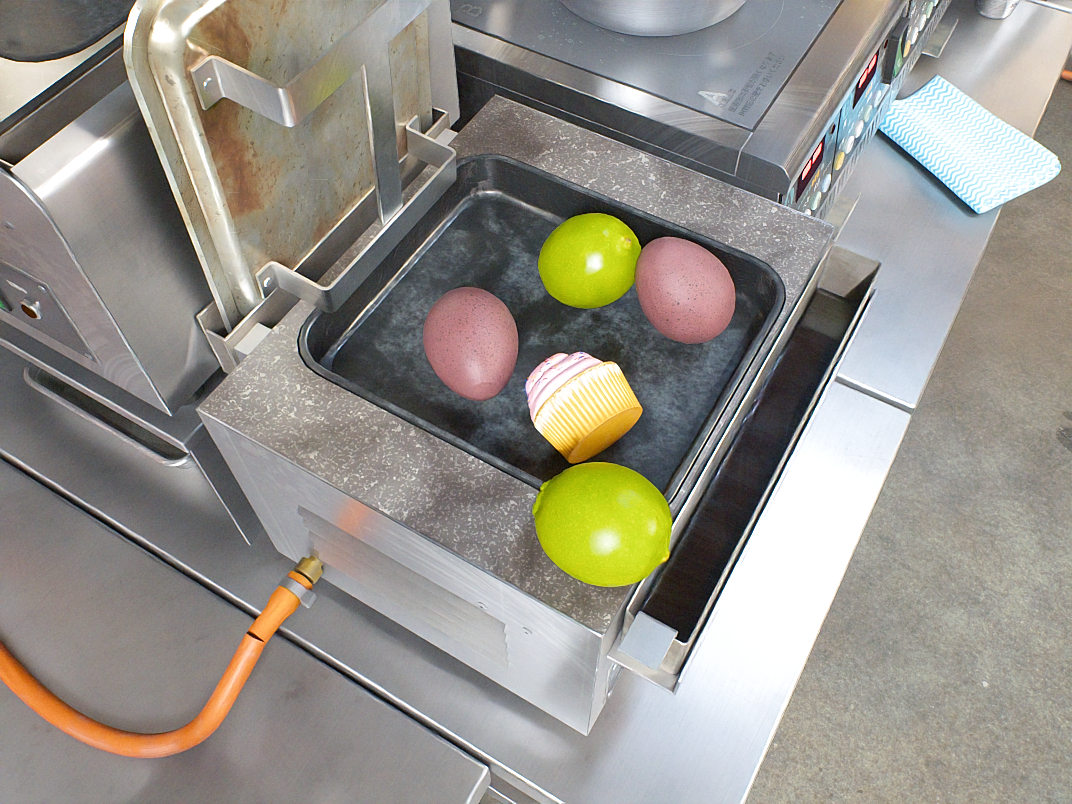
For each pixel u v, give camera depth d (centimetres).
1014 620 121.2
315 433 53.7
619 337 61.8
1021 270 155.0
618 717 67.1
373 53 48.1
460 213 68.2
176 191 47.4
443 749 65.9
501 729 66.6
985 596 123.0
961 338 147.1
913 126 99.1
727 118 73.4
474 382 54.9
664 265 56.4
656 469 56.1
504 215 68.1
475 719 67.0
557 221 67.6
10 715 67.3
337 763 65.4
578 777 64.8
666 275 56.4
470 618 56.0
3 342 65.8
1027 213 162.4
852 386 84.1
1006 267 155.4
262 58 47.5
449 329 55.2
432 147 63.8
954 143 98.0
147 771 65.1
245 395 55.2
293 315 58.6
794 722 114.0
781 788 109.8
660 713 67.2
